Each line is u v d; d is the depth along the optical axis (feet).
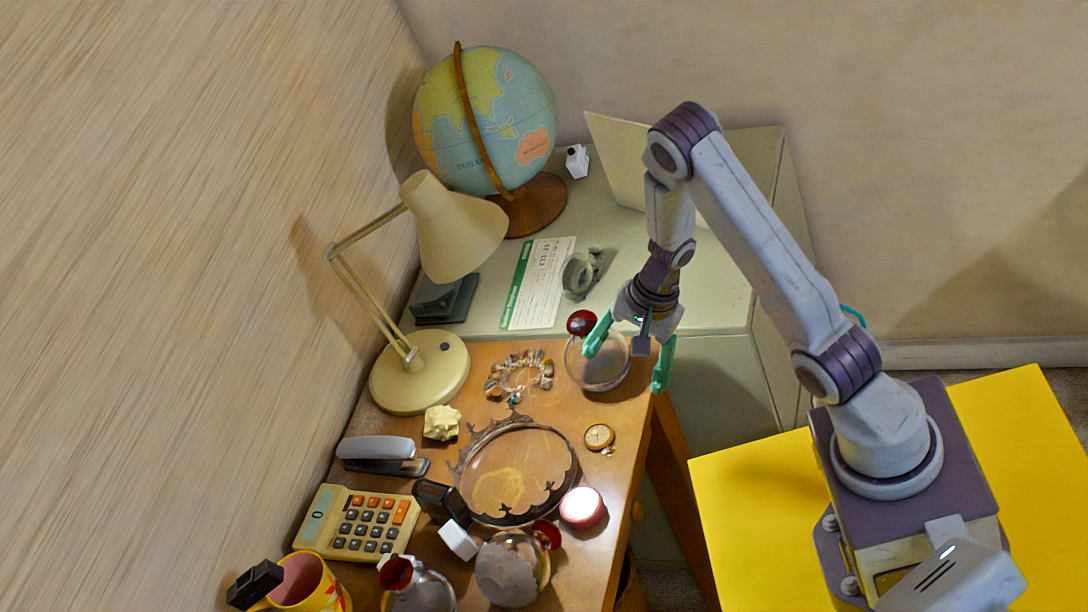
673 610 8.110
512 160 6.869
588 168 7.635
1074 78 6.839
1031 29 6.681
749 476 5.873
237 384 5.949
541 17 7.350
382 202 7.248
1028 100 7.004
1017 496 5.382
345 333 6.828
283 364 6.292
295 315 6.404
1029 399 5.684
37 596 4.807
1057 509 5.287
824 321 4.537
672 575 8.286
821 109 7.367
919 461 4.680
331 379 6.684
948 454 4.786
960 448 4.788
